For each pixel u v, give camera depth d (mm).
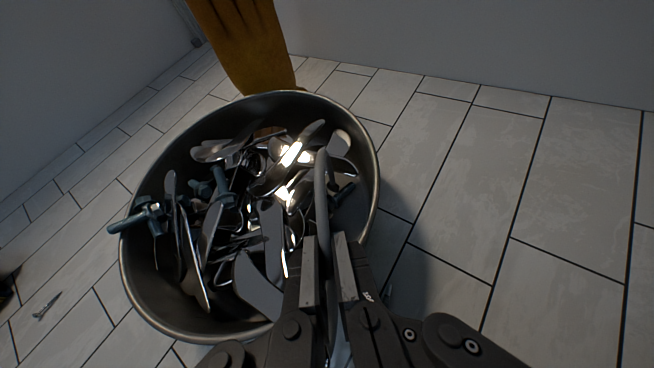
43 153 438
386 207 240
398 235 222
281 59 291
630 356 148
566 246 186
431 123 283
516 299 176
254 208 200
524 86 271
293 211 187
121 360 222
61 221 350
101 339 237
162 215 202
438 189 237
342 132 226
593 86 236
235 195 199
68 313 263
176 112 439
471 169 240
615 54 209
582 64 227
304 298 67
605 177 206
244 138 224
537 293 175
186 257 190
